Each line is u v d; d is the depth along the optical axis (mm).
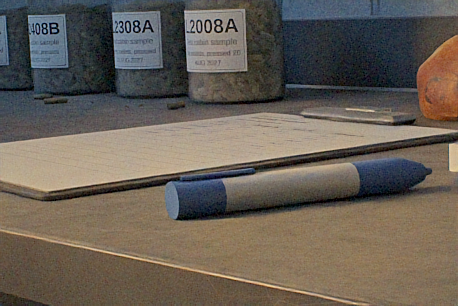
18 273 521
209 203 526
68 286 495
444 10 1096
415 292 384
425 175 575
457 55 853
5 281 530
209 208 527
